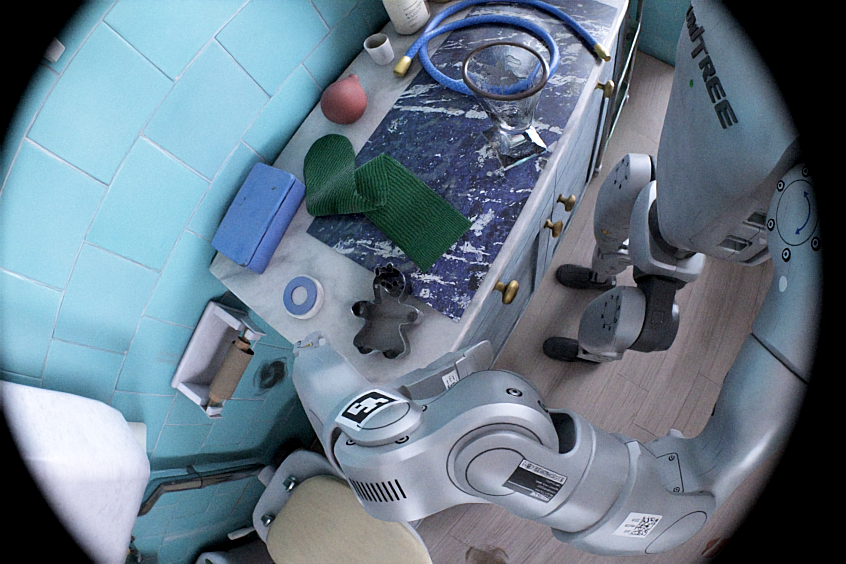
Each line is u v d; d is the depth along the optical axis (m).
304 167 0.543
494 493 0.143
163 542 0.720
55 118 0.247
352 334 0.459
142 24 0.280
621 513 0.133
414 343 0.434
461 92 0.497
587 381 1.076
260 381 0.842
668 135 0.291
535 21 0.504
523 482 0.138
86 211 0.342
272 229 0.502
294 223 0.527
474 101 0.492
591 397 1.058
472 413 0.149
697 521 0.127
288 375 0.938
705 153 0.196
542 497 0.138
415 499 0.150
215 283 0.601
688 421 0.918
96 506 0.301
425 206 0.465
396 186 0.485
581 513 0.139
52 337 0.344
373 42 0.546
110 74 0.284
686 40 0.192
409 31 0.558
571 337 1.128
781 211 0.118
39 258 0.296
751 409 0.118
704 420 0.896
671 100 0.271
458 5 0.545
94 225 0.360
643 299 0.465
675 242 0.324
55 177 0.281
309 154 0.548
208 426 0.738
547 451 0.141
